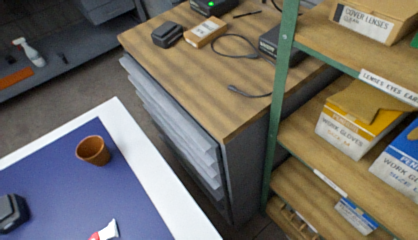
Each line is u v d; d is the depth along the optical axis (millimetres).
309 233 1310
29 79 2280
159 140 1947
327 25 514
